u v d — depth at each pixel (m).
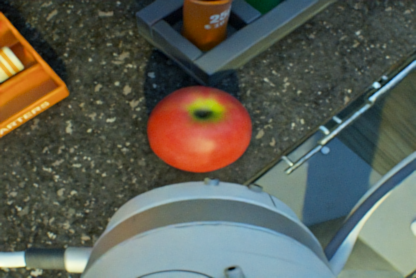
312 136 1.358
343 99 0.444
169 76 0.443
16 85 0.431
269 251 0.133
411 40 0.464
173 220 0.150
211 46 0.431
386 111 1.401
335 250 0.173
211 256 0.125
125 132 0.428
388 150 1.370
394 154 1.367
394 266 0.566
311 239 0.164
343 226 0.175
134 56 0.447
